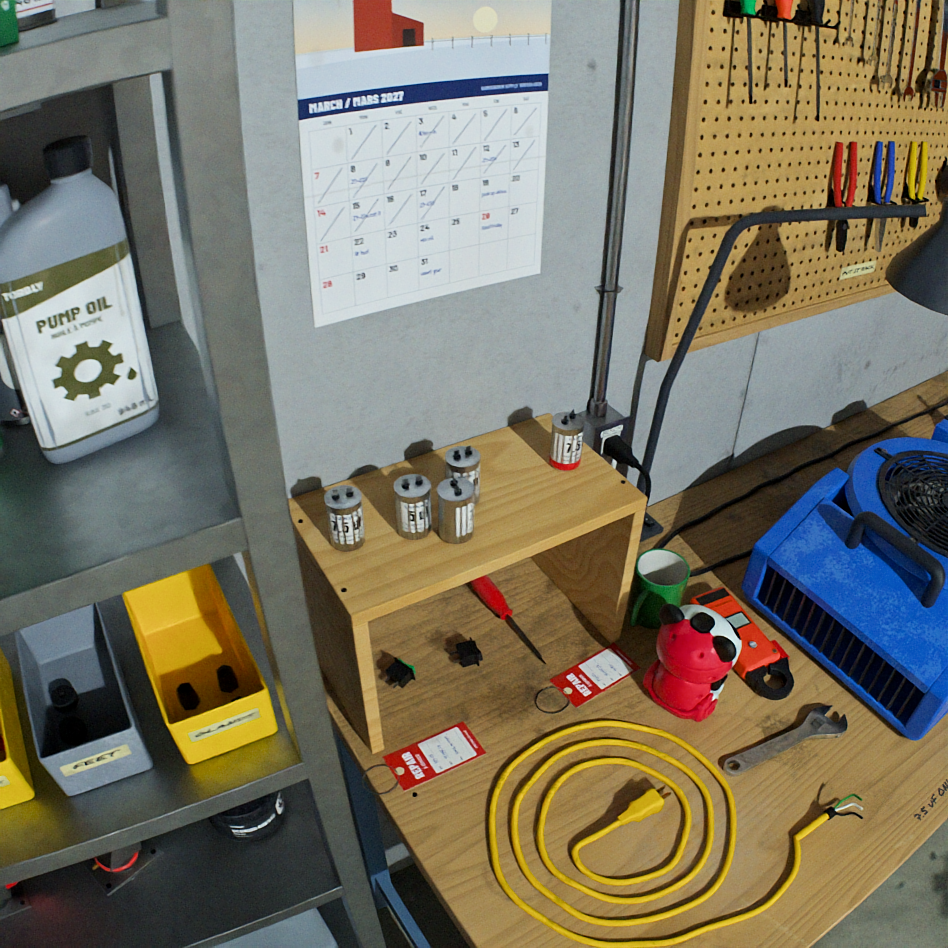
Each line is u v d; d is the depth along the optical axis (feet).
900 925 5.043
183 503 1.757
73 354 1.730
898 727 3.260
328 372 3.050
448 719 3.468
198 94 1.186
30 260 1.549
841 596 3.465
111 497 1.769
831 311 4.609
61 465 1.864
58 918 2.654
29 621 1.558
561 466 3.406
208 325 1.439
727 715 3.458
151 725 2.396
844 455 5.053
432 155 2.751
